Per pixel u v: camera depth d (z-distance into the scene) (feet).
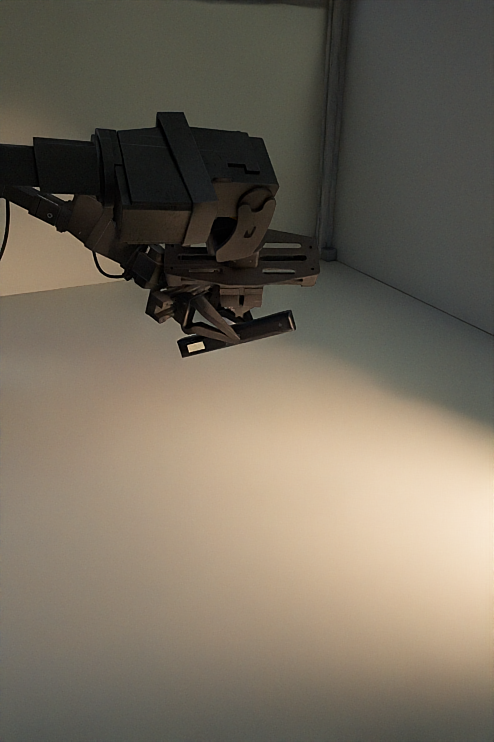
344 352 2.619
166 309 1.807
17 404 2.191
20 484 1.697
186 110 3.474
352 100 3.642
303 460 1.786
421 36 2.849
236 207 0.996
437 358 2.530
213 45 3.332
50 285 3.726
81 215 1.853
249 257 1.269
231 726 1.001
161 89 3.344
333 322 3.015
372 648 1.143
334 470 1.731
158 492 1.645
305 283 1.382
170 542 1.447
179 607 1.251
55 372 2.472
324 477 1.698
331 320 3.046
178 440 1.915
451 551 1.396
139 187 0.818
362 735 0.981
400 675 1.086
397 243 3.469
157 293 1.728
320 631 1.184
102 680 1.089
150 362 2.555
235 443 1.890
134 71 3.228
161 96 3.366
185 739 0.981
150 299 1.732
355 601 1.256
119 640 1.173
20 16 2.861
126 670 1.108
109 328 2.999
